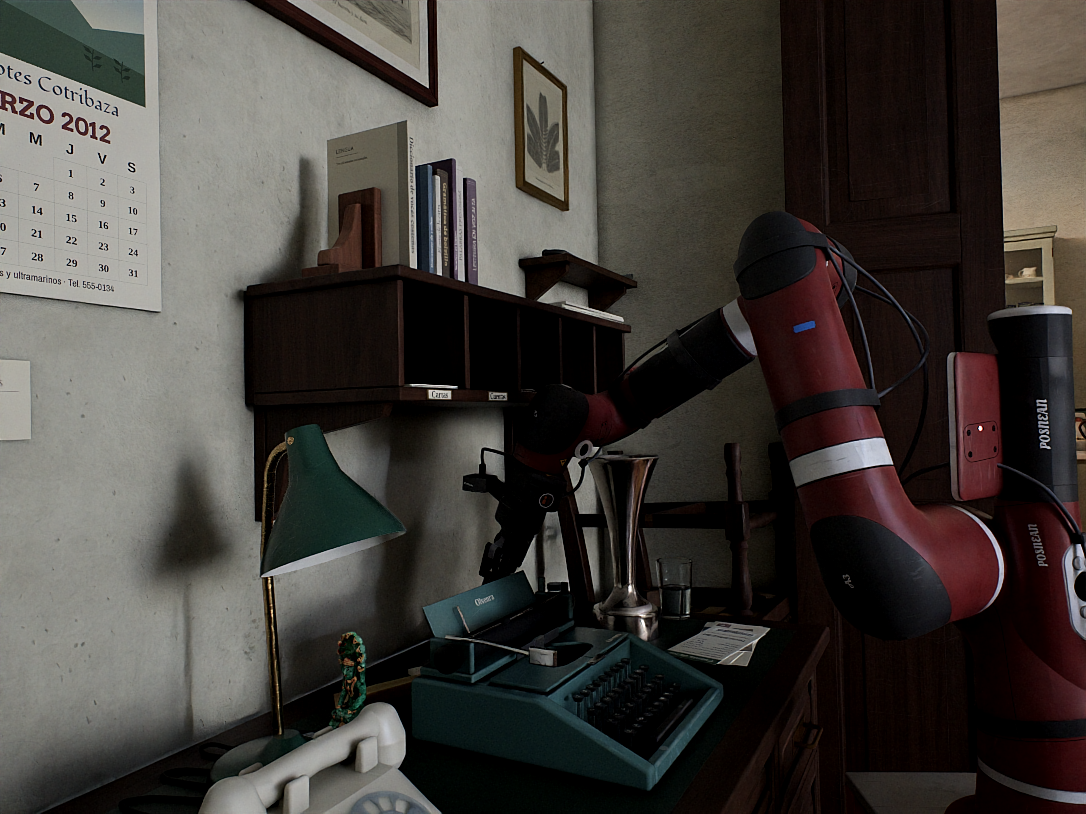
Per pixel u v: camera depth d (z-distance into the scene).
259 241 1.123
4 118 0.819
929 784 1.019
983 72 1.715
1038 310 0.848
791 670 1.206
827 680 1.794
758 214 2.001
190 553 1.006
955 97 1.733
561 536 1.956
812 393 0.848
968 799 0.951
